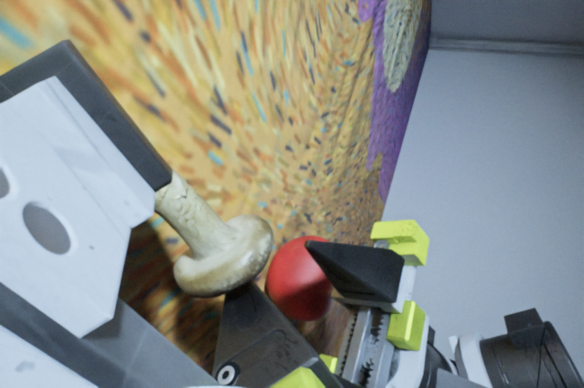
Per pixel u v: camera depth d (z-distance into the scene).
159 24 0.137
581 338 0.587
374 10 0.384
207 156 0.181
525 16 0.682
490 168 0.710
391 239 0.223
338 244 0.171
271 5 0.204
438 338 0.655
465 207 0.704
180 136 0.161
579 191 0.648
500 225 0.675
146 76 0.137
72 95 0.051
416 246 0.215
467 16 0.725
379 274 0.180
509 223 0.671
